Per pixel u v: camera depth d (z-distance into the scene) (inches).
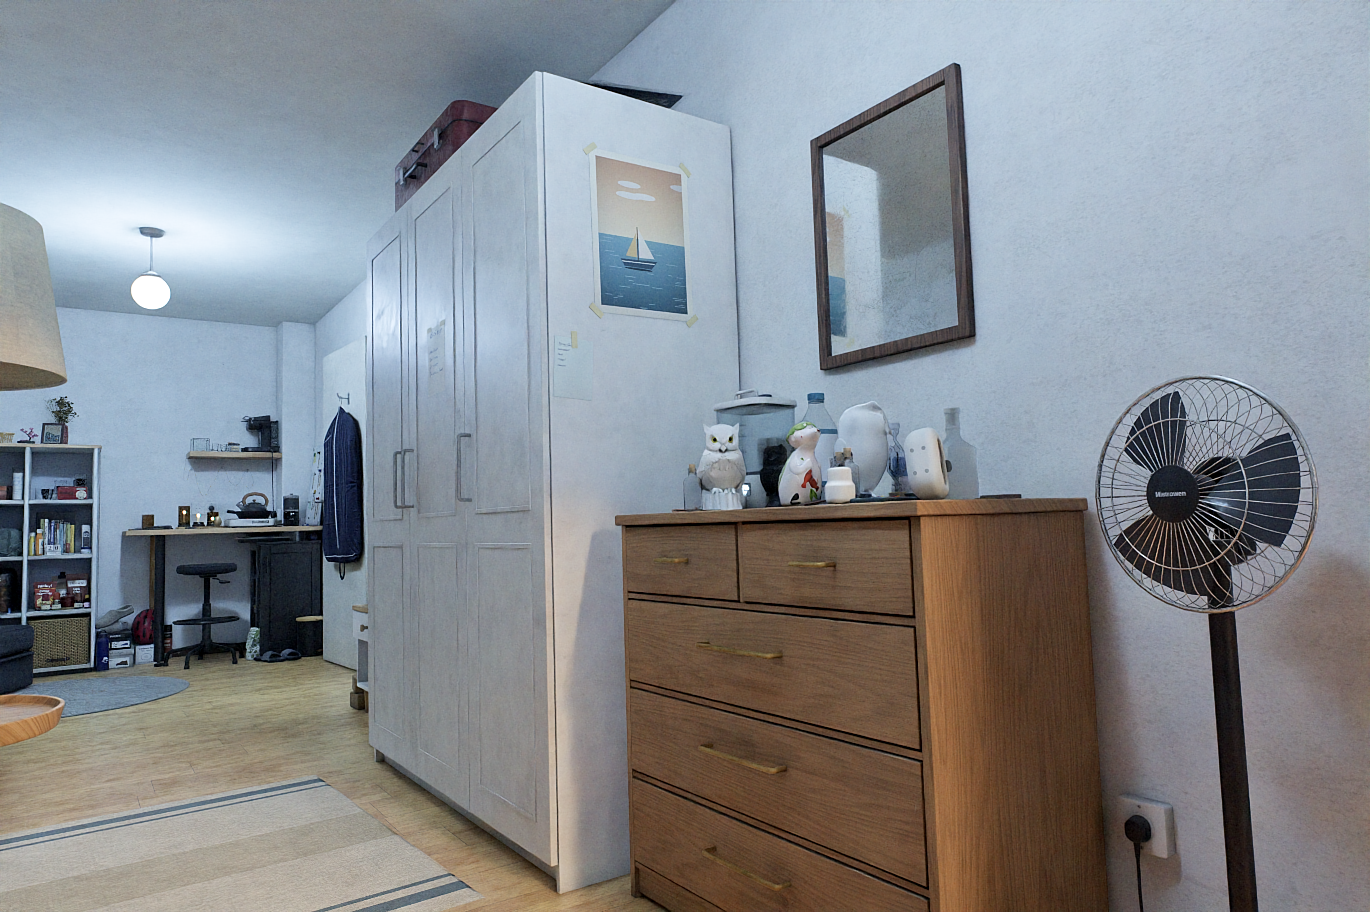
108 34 110.92
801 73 88.75
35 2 103.90
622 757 83.65
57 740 146.99
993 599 55.62
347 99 129.42
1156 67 59.49
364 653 163.61
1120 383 61.18
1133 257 60.57
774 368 91.41
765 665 63.51
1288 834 52.32
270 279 218.71
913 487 56.13
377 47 115.83
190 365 254.99
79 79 121.47
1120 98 61.51
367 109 132.67
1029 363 67.03
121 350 245.50
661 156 91.88
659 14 110.36
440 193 105.19
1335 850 50.38
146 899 80.20
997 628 55.62
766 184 92.97
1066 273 64.65
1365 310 49.63
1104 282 62.25
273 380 267.49
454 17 109.61
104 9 105.69
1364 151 49.79
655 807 75.04
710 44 101.65
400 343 117.16
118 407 244.04
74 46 113.36
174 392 252.12
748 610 66.10
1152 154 59.62
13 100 126.64
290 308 247.17
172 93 126.08
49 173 151.99
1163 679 58.44
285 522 252.27
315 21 109.53
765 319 92.74
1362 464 49.63
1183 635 57.44
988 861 53.35
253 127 137.33
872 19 80.91
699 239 93.91
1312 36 51.99
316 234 187.06
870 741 55.31
